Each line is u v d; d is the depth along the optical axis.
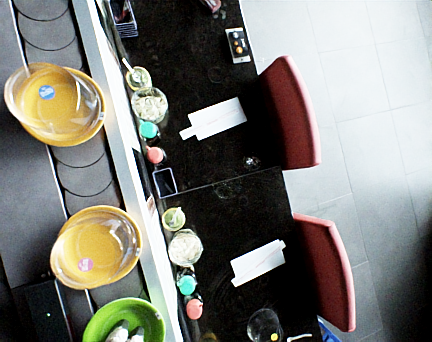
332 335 1.451
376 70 1.894
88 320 0.416
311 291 0.946
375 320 1.805
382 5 1.933
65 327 0.389
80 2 0.432
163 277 0.484
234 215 0.825
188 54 0.807
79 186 0.424
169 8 0.798
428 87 2.019
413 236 1.921
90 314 0.417
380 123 1.884
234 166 0.831
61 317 0.388
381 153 1.875
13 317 0.393
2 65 0.399
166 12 0.795
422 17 2.035
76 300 0.413
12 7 0.410
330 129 1.772
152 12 0.784
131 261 0.413
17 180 0.398
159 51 0.785
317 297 0.915
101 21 0.662
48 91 0.339
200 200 0.799
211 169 0.811
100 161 0.434
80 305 0.414
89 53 0.432
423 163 1.975
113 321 0.411
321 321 1.594
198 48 0.816
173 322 0.461
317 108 1.751
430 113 2.014
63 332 0.388
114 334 0.376
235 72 0.845
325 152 1.754
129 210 0.439
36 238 0.402
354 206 1.796
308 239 0.901
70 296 0.411
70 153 0.423
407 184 1.927
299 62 1.730
